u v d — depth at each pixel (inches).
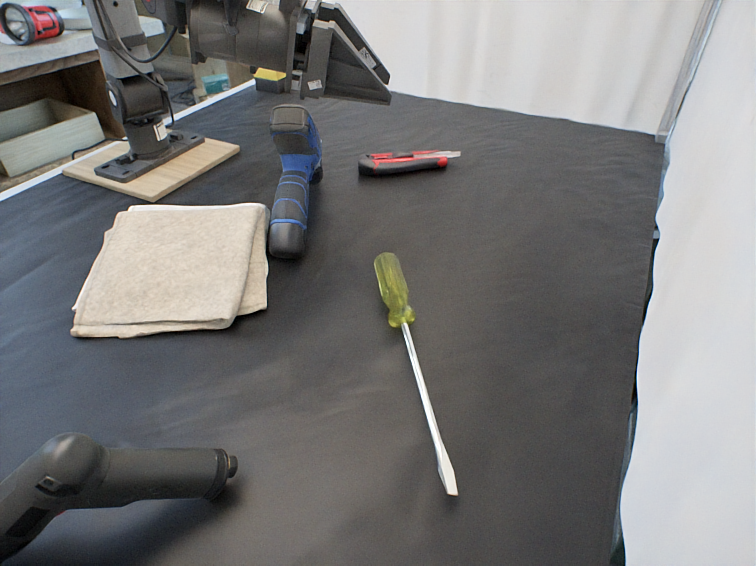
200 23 18.69
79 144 69.68
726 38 25.38
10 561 14.33
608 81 37.54
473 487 15.99
